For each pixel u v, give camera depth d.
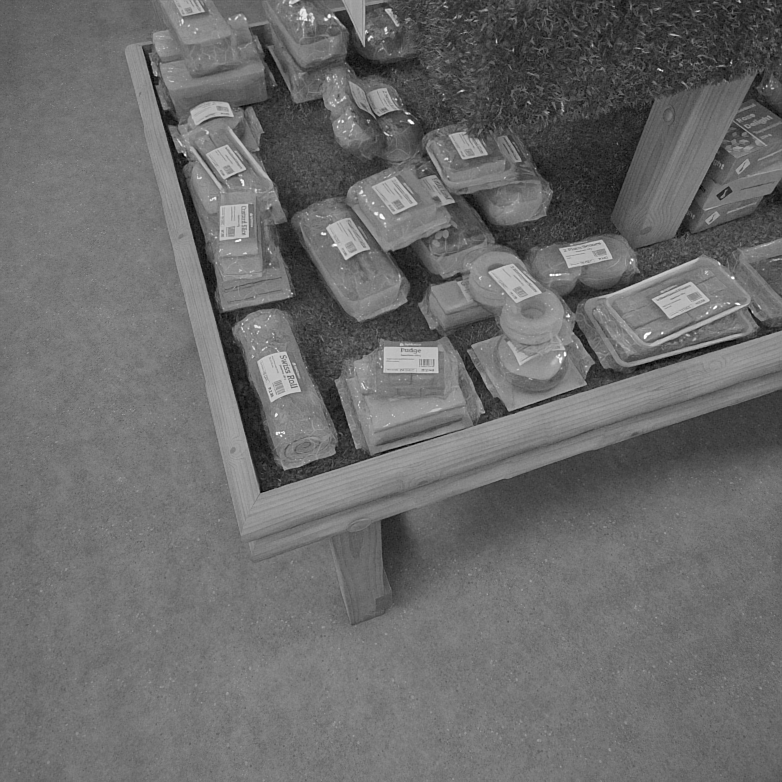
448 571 1.335
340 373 0.851
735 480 1.445
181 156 1.087
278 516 0.722
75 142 2.077
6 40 2.378
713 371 0.820
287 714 1.195
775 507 1.411
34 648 1.259
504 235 0.987
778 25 0.690
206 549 1.361
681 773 1.147
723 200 0.941
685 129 0.798
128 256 1.813
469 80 0.637
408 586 1.318
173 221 0.966
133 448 1.489
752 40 0.695
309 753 1.162
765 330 0.888
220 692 1.215
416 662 1.241
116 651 1.255
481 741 1.171
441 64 0.688
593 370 0.853
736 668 1.238
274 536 0.774
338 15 1.272
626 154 1.085
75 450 1.487
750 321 0.896
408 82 1.199
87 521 1.395
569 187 1.045
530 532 1.379
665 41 0.657
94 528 1.387
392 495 0.801
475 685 1.220
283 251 0.970
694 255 0.961
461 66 0.646
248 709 1.199
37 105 2.177
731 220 1.002
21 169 2.006
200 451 1.485
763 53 0.716
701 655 1.250
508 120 0.670
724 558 1.351
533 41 0.604
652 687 1.219
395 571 1.335
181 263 0.923
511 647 1.256
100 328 1.677
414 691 1.214
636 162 0.901
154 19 2.462
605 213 1.012
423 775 1.144
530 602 1.301
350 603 1.144
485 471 0.825
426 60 0.732
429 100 1.170
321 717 1.192
